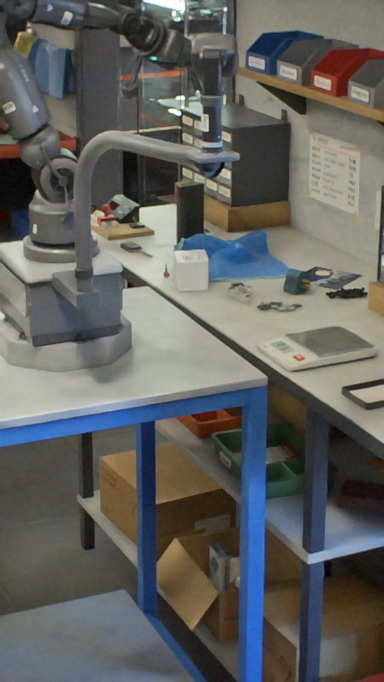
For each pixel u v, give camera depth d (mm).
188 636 3226
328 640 2653
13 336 2409
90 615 2837
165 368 2392
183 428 2983
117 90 4432
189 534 3267
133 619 2823
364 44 2886
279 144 3213
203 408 2327
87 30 4326
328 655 2665
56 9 2351
